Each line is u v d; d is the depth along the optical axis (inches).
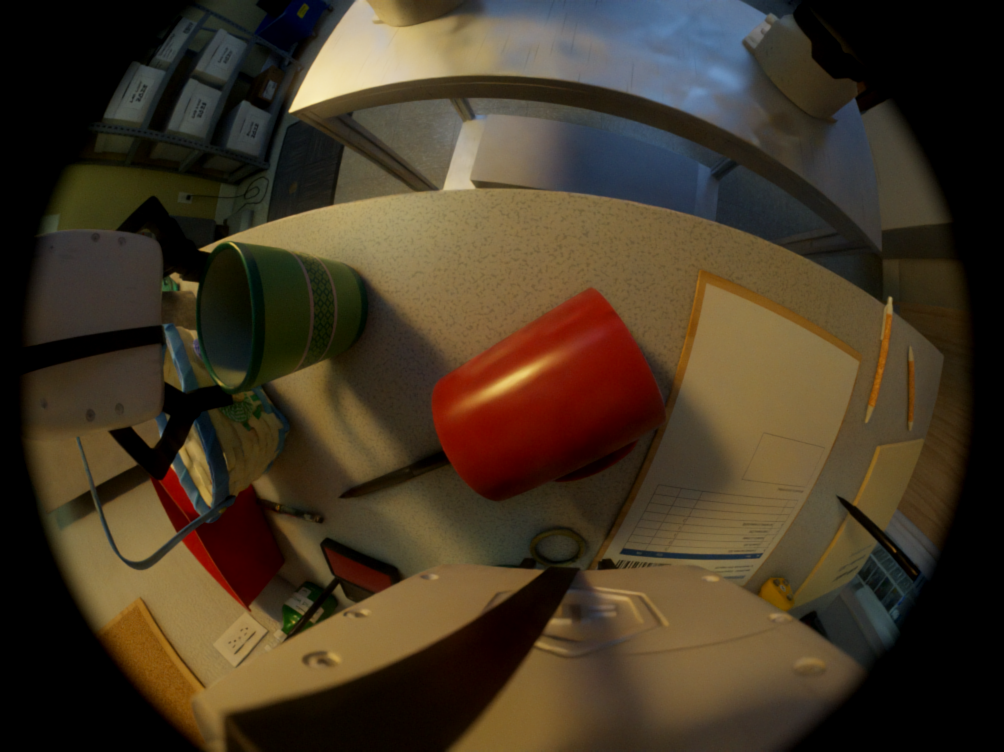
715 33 4.71
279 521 12.68
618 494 8.04
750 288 5.95
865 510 5.23
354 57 8.78
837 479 5.96
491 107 35.27
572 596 2.30
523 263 7.18
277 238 8.54
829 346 5.32
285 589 14.67
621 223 6.44
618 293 6.87
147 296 2.69
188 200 35.09
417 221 7.45
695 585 1.99
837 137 4.24
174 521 11.35
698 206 28.44
